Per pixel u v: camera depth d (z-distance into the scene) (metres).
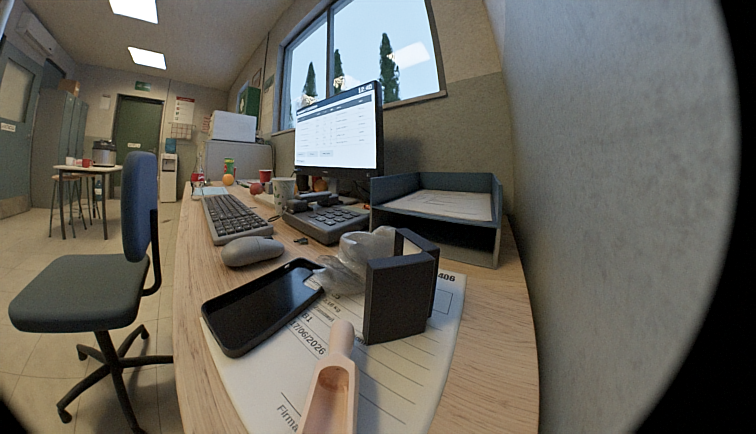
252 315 0.148
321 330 0.139
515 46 0.248
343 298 0.187
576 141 0.093
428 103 0.660
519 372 0.058
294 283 0.210
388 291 0.127
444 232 0.361
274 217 0.497
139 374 0.292
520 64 0.242
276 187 0.514
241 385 0.076
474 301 0.151
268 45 2.150
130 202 0.331
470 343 0.101
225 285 0.192
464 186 0.496
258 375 0.087
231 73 3.260
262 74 2.192
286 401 0.071
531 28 0.153
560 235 0.113
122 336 0.406
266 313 0.153
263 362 0.099
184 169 3.382
